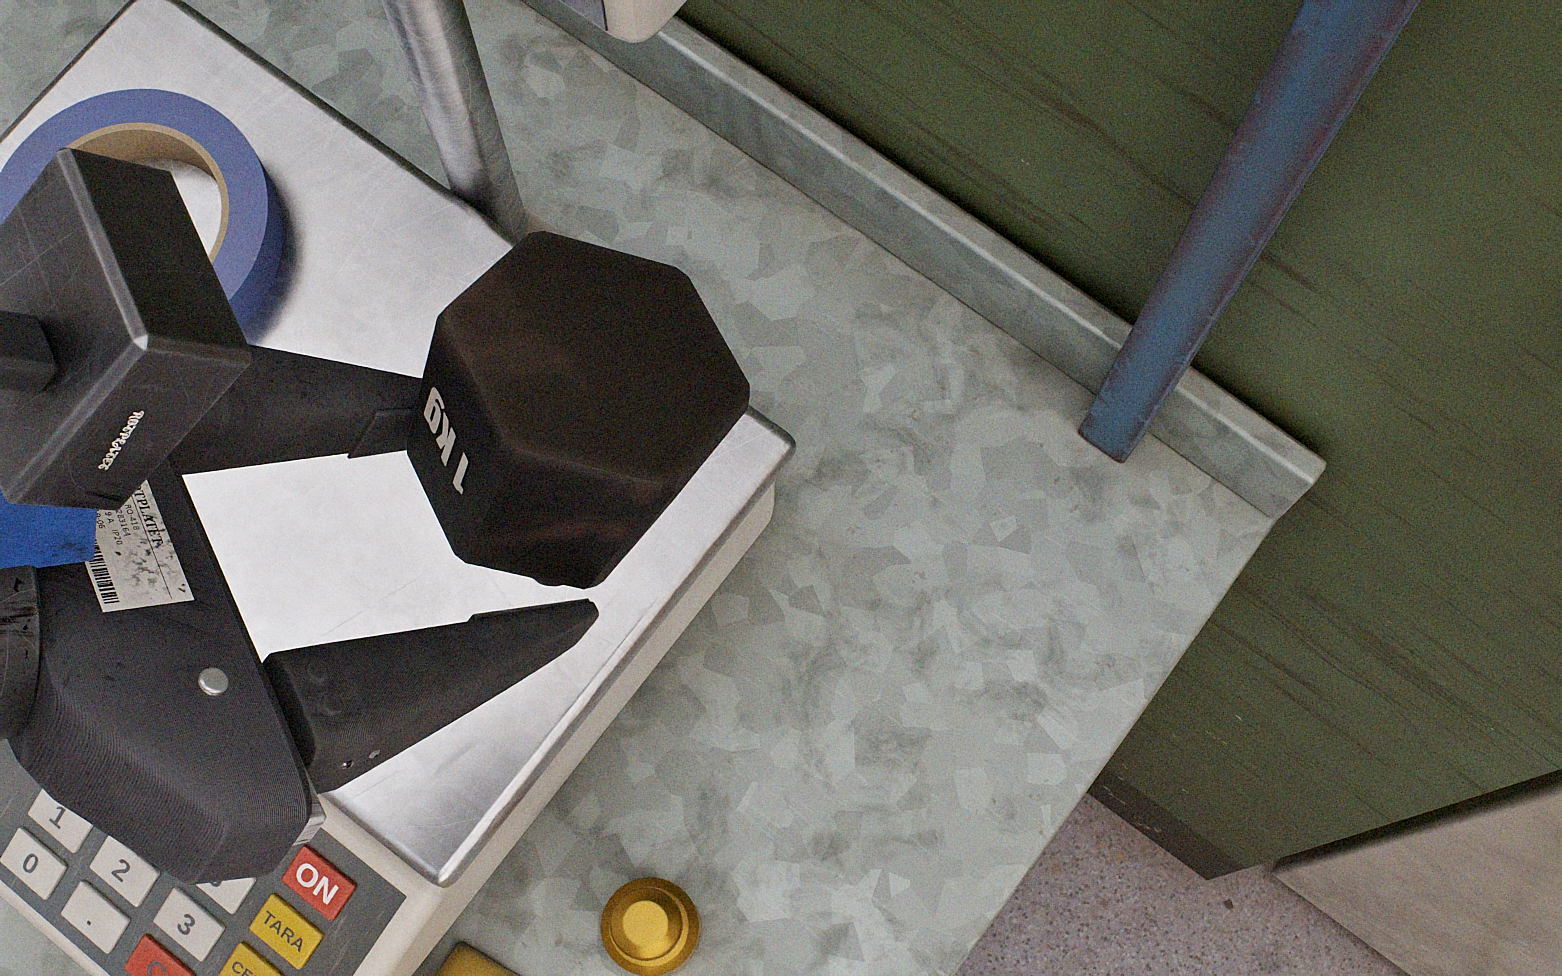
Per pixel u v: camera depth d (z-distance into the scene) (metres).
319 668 0.360
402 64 0.876
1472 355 0.633
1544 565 0.725
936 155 0.780
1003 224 0.794
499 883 0.772
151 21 0.750
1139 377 0.733
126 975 0.715
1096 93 0.655
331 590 0.685
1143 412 0.759
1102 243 0.749
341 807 0.666
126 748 0.326
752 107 0.813
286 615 0.683
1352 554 0.840
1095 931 1.608
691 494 0.697
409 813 0.663
